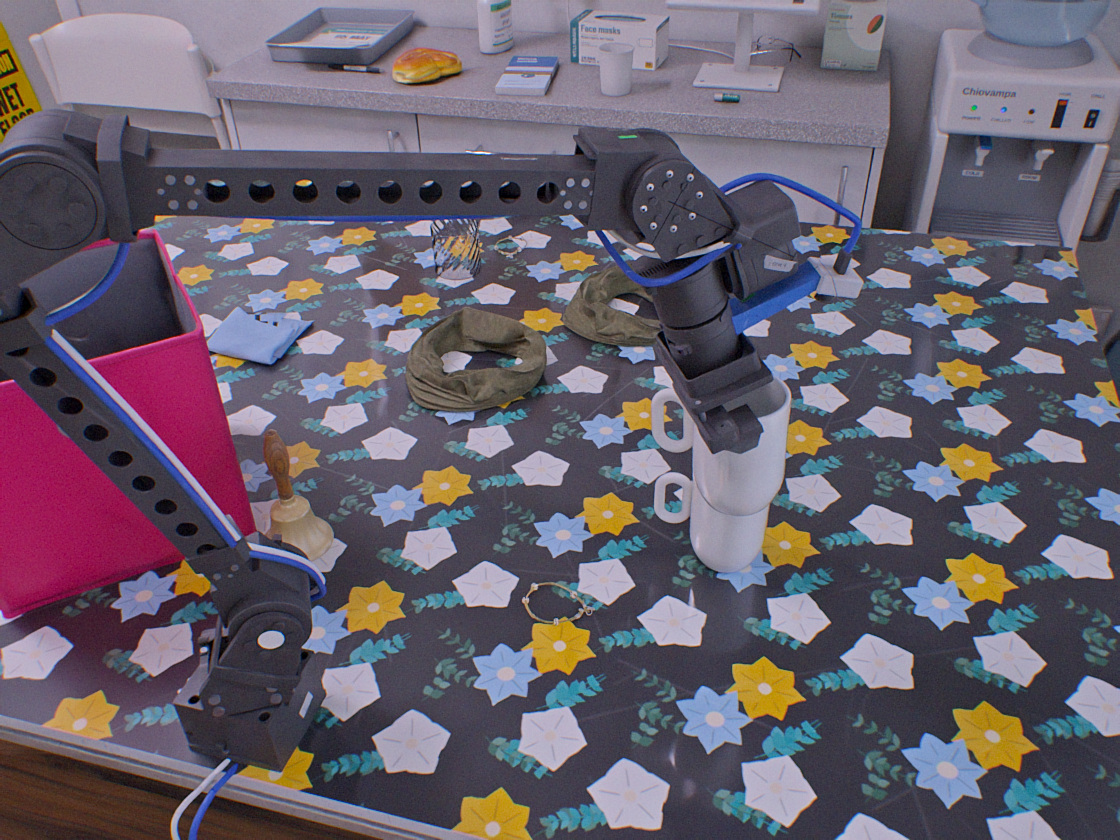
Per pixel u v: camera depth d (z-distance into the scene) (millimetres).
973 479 1190
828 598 1036
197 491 724
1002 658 968
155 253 1168
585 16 2091
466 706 932
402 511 1161
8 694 955
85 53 2515
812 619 1013
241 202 618
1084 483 1180
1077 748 884
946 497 1164
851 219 747
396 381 1387
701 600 1037
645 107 1867
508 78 1976
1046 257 1657
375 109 1997
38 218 568
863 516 1139
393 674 965
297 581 826
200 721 867
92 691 955
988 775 863
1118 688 936
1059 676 949
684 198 683
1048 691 935
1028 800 843
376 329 1505
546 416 1312
